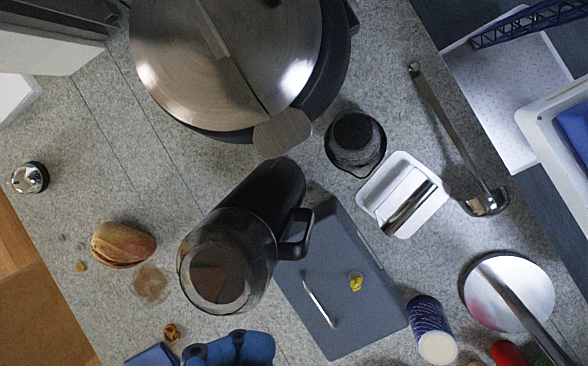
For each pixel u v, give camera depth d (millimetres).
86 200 748
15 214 1936
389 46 588
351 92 609
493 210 506
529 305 570
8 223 1953
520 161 1216
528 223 573
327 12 367
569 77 1159
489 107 1218
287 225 429
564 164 348
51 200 768
